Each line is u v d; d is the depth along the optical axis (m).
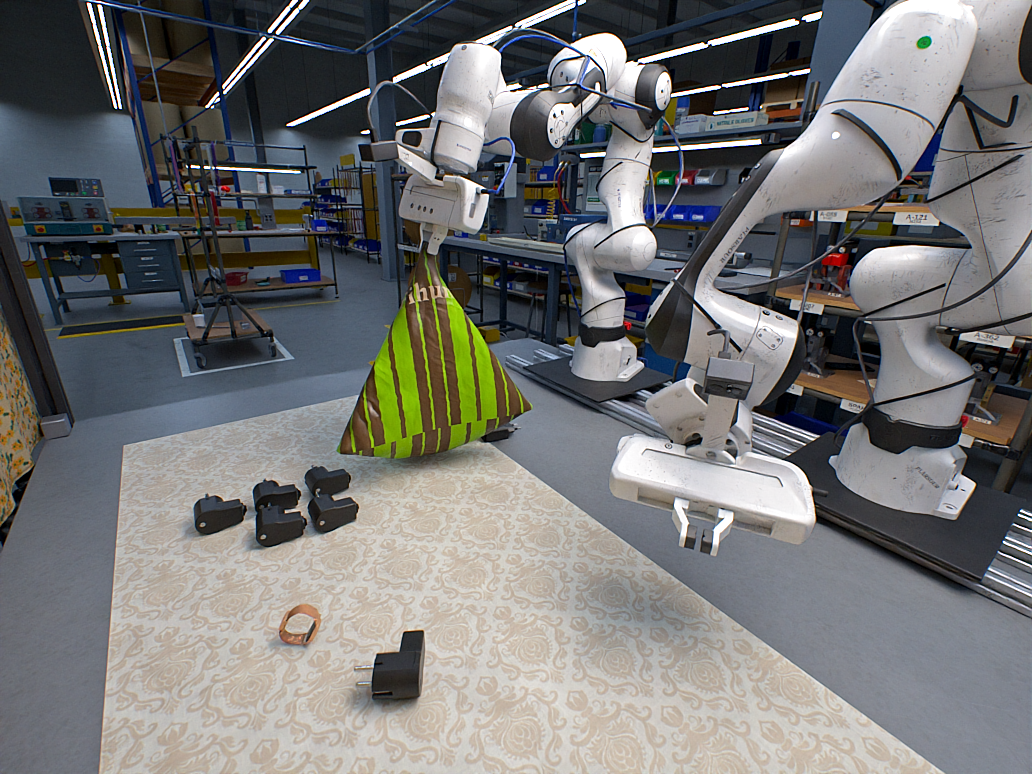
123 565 0.632
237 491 0.795
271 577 0.618
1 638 0.526
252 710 0.458
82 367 3.395
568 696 0.479
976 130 0.543
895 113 0.448
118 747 0.425
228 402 1.134
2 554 0.647
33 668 0.494
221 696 0.470
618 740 0.440
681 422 0.564
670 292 0.558
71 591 0.590
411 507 0.765
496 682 0.491
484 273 6.289
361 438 0.748
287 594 0.592
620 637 0.545
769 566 0.659
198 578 0.614
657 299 0.581
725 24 13.404
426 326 0.777
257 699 0.468
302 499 0.778
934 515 0.718
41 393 0.949
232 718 0.451
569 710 0.465
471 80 0.699
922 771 0.422
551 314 2.834
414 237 4.377
